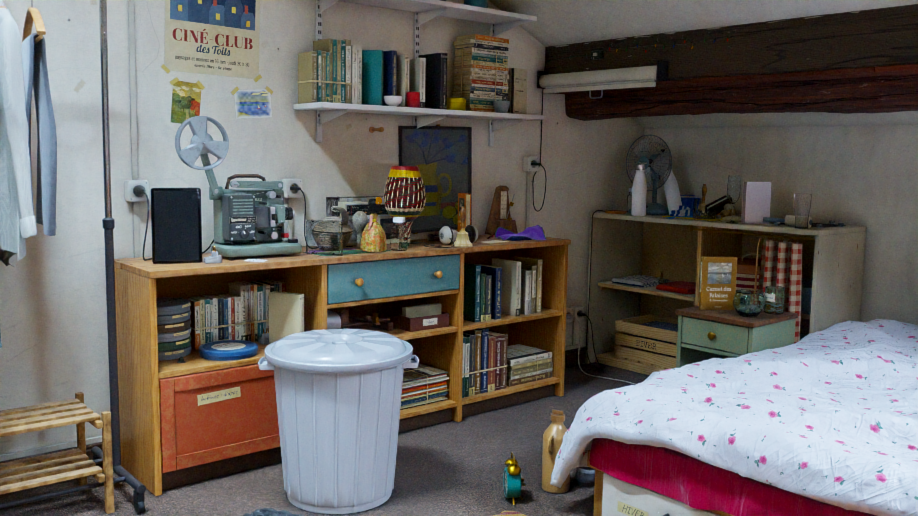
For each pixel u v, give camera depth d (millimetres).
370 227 3179
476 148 3904
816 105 3292
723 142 4315
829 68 3070
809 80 3294
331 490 2554
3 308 2682
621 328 4439
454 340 3471
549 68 4116
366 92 3379
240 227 2890
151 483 2702
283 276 3215
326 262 2990
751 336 3250
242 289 3075
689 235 4488
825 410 2365
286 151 3279
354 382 2503
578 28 3830
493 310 3627
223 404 2809
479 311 3562
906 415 2221
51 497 2469
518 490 2650
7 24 2191
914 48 2842
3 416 2498
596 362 4550
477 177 3925
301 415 2533
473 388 3578
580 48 3960
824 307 3593
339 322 3156
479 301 3555
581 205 4407
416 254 3246
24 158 2238
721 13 3304
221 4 3051
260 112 3192
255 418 2891
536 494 2752
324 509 2572
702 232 4021
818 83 3268
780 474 2016
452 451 3145
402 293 3238
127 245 2918
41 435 2792
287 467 2621
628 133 4597
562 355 3864
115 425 2666
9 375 2712
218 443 2810
